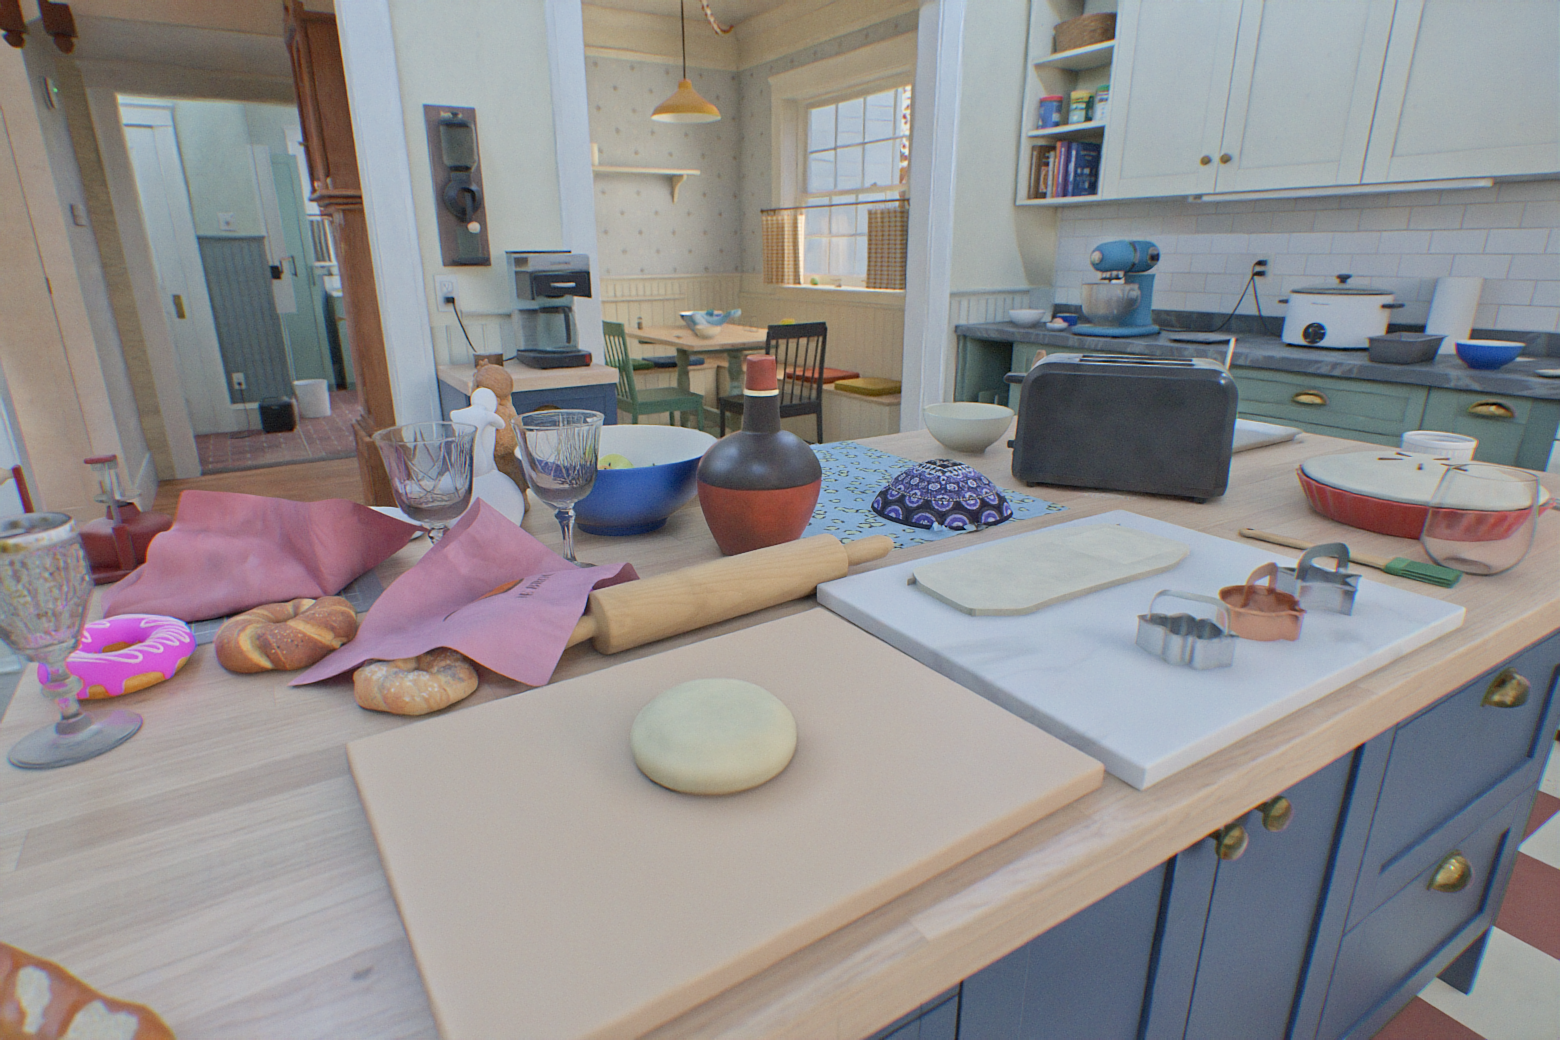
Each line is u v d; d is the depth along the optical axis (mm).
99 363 3784
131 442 4233
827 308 5584
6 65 3382
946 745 554
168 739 602
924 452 1425
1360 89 2570
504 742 562
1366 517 1006
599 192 5751
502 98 2603
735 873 442
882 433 4603
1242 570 842
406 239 2551
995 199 3744
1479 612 790
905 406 3920
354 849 489
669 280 6175
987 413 1470
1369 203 2876
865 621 758
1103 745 552
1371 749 914
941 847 461
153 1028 351
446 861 453
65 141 4052
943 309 3731
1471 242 2659
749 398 906
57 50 4048
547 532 1037
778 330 4284
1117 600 774
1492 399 2213
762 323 6305
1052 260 4025
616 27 5526
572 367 2615
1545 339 2538
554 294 2516
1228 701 601
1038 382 1160
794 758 542
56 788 548
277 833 503
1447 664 706
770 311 6183
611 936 402
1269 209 3151
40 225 3560
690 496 1012
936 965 429
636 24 5568
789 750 522
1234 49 2858
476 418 944
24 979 373
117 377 4201
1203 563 862
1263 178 2850
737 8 5467
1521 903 1668
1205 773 553
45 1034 346
